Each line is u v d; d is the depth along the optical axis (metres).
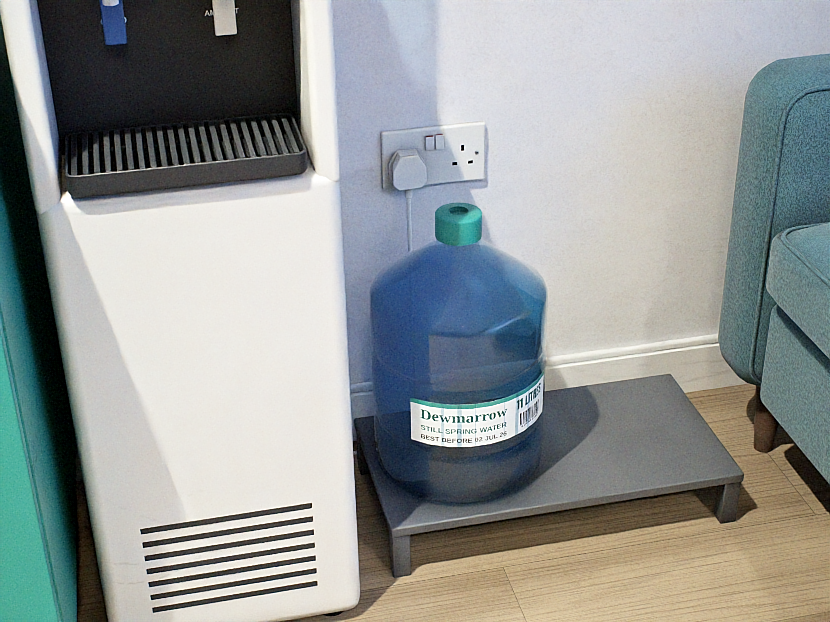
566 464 1.808
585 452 1.831
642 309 2.029
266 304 1.420
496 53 1.771
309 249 1.400
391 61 1.744
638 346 2.052
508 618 1.671
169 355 1.424
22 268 1.429
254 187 1.354
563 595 1.706
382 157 1.798
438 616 1.676
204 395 1.458
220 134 1.425
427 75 1.765
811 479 1.909
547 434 1.870
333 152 1.356
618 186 1.914
